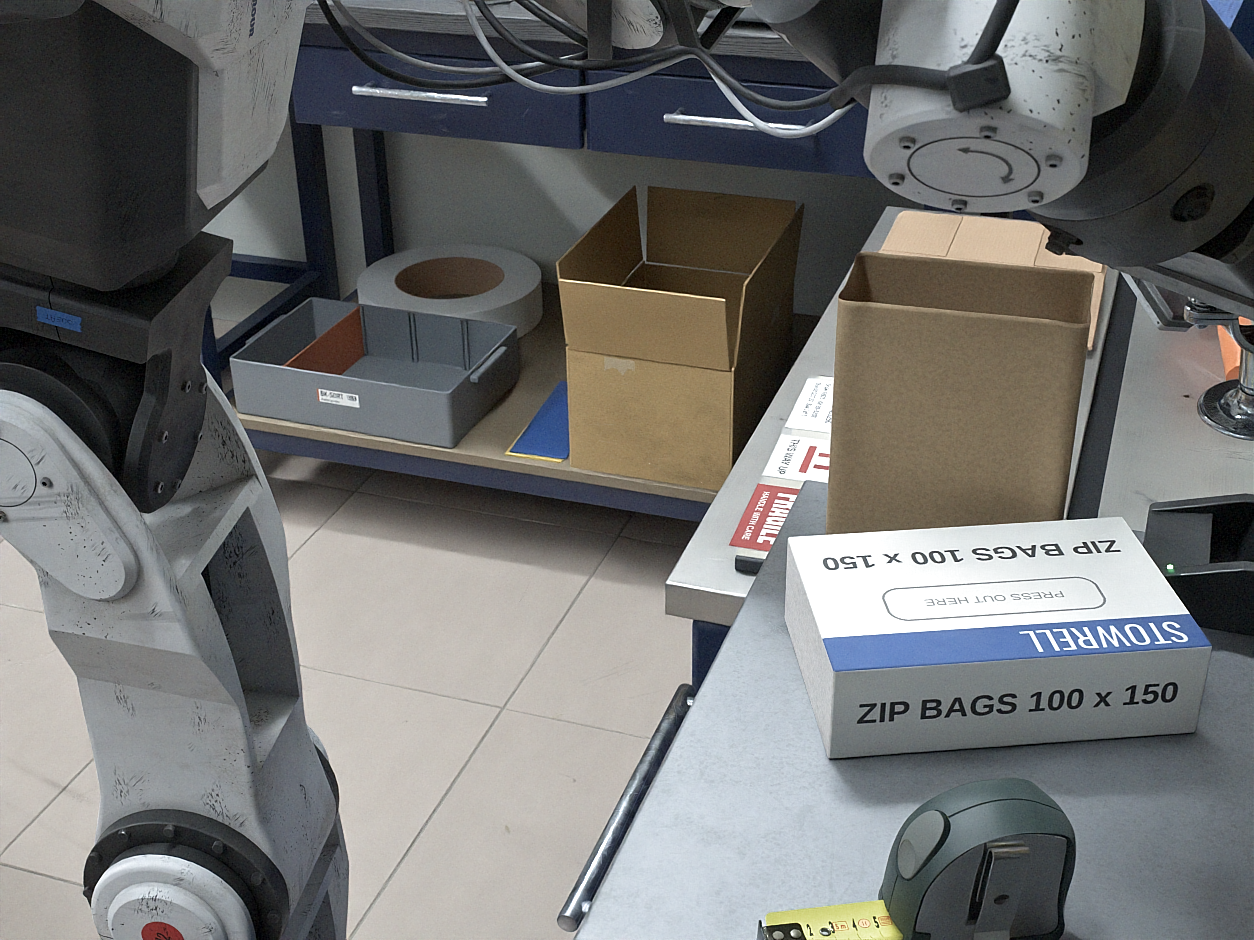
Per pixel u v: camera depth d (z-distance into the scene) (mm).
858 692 791
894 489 935
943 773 800
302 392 2619
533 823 2098
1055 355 869
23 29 755
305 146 3145
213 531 1023
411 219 3244
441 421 2549
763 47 2057
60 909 1975
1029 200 487
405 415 2568
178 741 1054
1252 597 886
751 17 2059
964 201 499
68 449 923
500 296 2913
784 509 1292
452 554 2671
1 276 893
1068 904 721
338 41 2292
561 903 1972
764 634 906
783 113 2123
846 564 866
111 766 1074
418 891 1993
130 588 959
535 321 2973
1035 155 464
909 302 956
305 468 2933
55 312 894
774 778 799
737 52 2071
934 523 938
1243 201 547
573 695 2334
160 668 1007
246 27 794
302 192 3197
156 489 979
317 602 2553
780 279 2510
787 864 746
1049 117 450
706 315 2278
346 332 2795
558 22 1009
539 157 3085
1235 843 754
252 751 1056
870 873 740
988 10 455
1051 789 789
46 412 920
